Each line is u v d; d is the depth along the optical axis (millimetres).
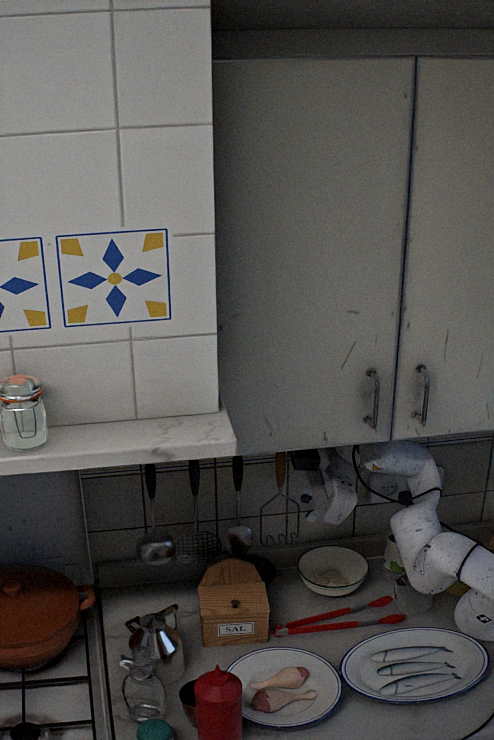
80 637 2012
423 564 1675
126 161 1172
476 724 1777
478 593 1657
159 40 1106
